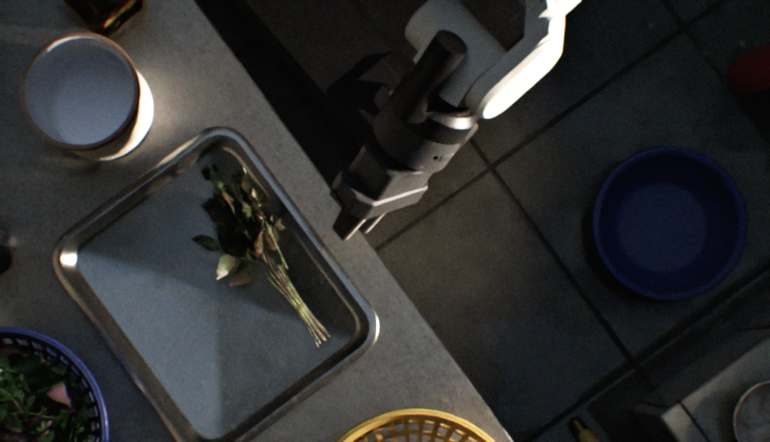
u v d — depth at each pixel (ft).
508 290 8.393
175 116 5.964
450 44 4.863
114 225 5.932
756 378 6.970
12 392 5.598
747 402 6.898
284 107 8.482
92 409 5.880
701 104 8.458
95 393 5.621
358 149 7.896
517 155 8.447
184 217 5.931
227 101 5.967
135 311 5.905
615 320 8.372
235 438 5.814
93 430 5.789
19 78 5.983
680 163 8.274
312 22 7.876
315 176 5.941
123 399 5.882
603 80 8.476
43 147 5.961
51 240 5.932
